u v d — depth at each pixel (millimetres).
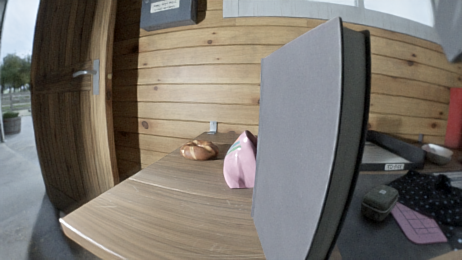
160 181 343
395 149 463
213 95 804
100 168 783
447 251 85
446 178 212
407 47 544
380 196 200
